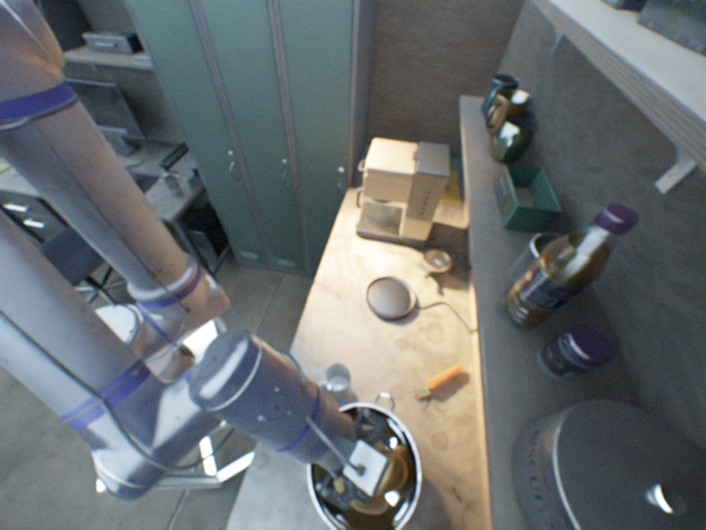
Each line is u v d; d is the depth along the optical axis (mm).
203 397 298
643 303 388
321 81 1090
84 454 1465
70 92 412
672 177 373
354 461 352
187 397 392
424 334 935
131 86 1768
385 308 976
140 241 551
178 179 1697
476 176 681
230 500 1361
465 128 837
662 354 351
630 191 445
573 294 342
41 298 324
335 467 400
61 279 357
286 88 1139
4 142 379
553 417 302
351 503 631
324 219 1661
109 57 1420
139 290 634
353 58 1008
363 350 897
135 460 351
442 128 1543
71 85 1650
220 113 1289
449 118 1496
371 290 1023
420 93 1437
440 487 684
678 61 231
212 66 1139
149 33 1097
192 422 385
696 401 307
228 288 2130
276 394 330
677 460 256
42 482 1390
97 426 338
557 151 674
